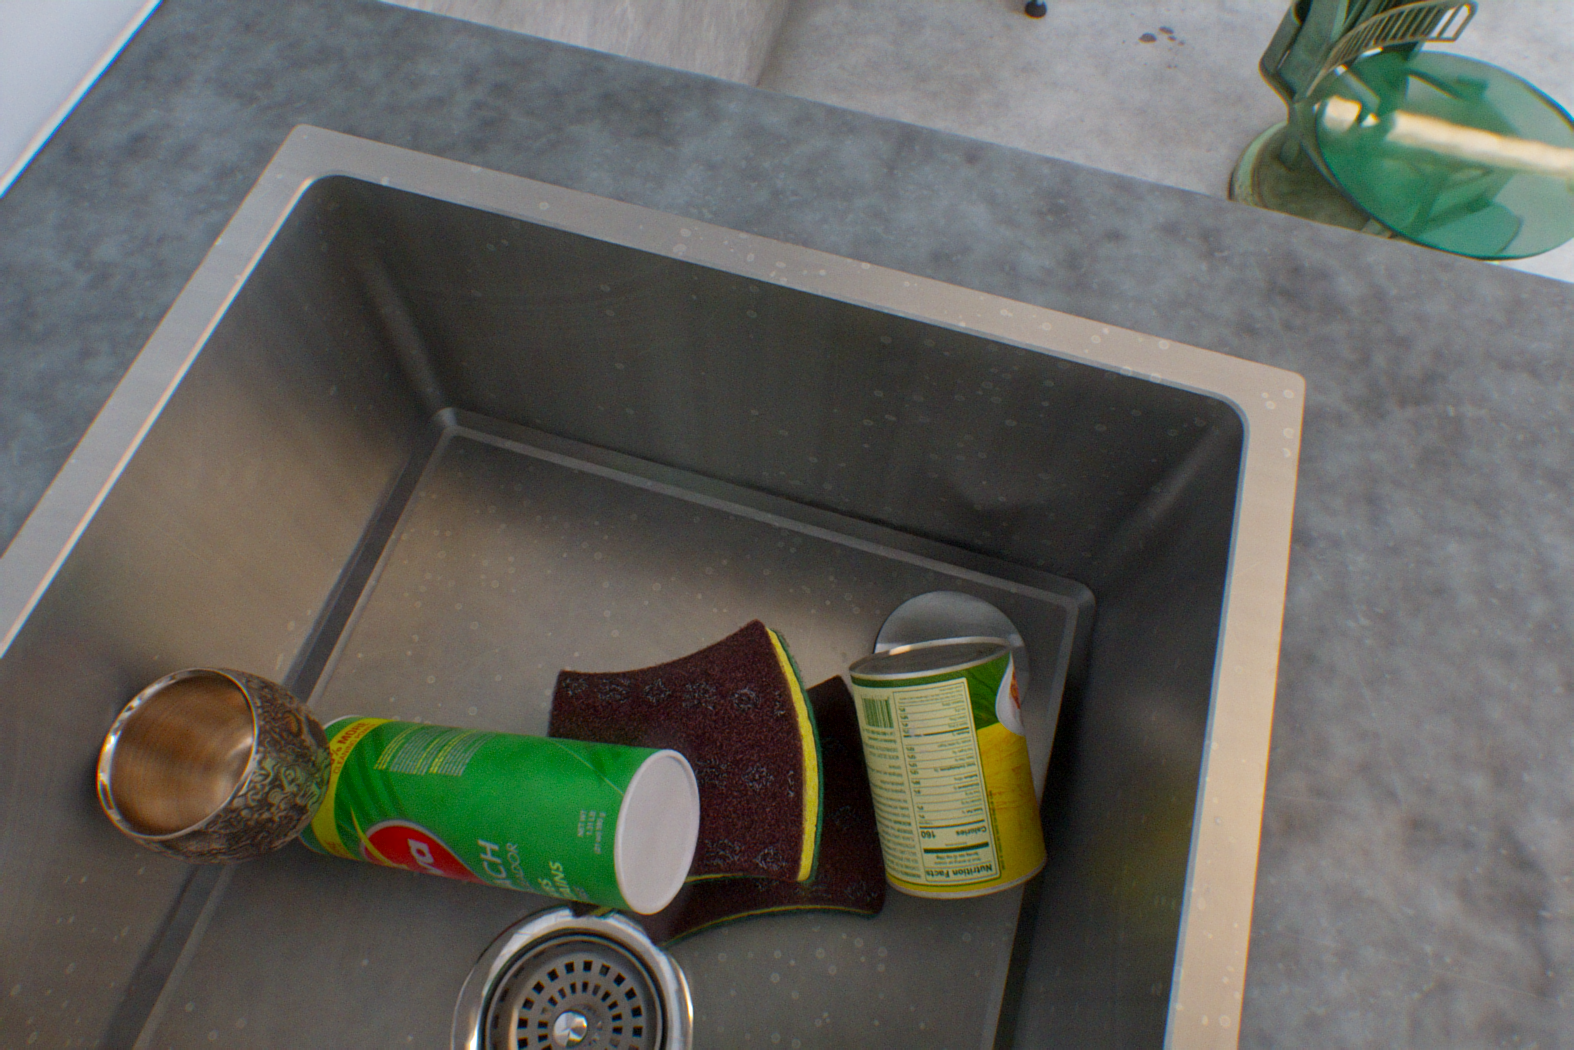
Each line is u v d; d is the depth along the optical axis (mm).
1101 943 392
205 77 464
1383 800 337
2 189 431
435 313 524
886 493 551
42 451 382
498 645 563
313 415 492
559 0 913
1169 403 414
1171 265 430
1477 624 364
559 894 423
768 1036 485
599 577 581
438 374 582
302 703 440
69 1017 435
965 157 452
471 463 609
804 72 1725
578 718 499
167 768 443
